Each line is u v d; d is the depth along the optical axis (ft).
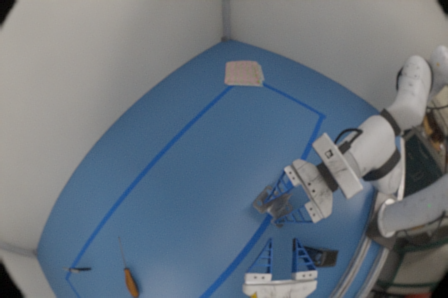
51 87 0.806
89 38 0.921
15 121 0.478
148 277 0.943
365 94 1.784
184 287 0.920
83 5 0.610
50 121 0.938
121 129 1.722
